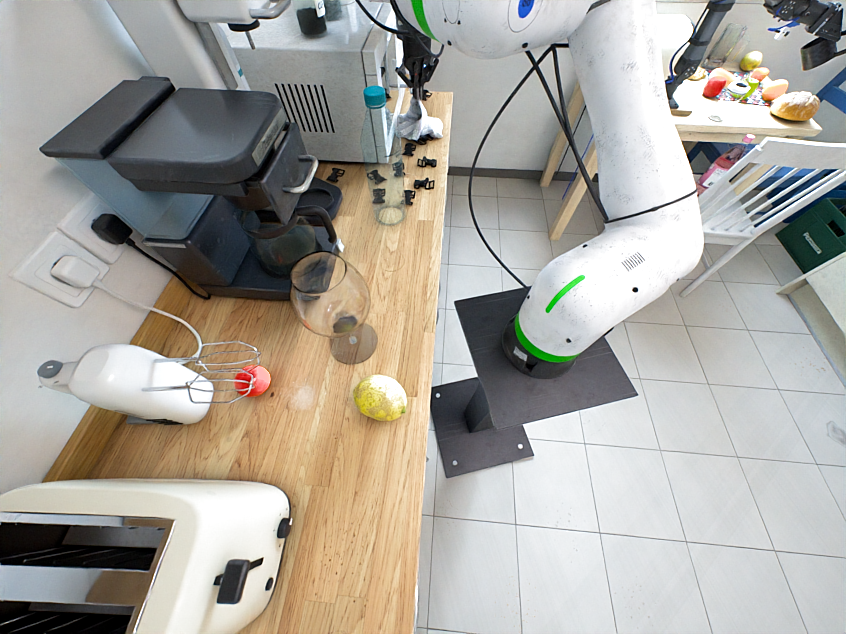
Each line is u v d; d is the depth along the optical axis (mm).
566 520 1188
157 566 269
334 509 451
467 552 1139
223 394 539
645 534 1164
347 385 547
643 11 379
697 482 1252
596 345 622
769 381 1466
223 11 420
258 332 602
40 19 398
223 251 574
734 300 1703
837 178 1060
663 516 1193
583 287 392
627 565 1117
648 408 1406
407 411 523
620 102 418
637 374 1487
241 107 424
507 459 1287
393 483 468
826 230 1696
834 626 1033
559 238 1949
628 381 584
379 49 672
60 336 443
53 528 330
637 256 414
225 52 524
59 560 281
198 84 502
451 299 1714
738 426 1362
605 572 1108
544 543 1152
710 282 1767
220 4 413
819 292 1528
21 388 405
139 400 394
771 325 1621
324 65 664
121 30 495
